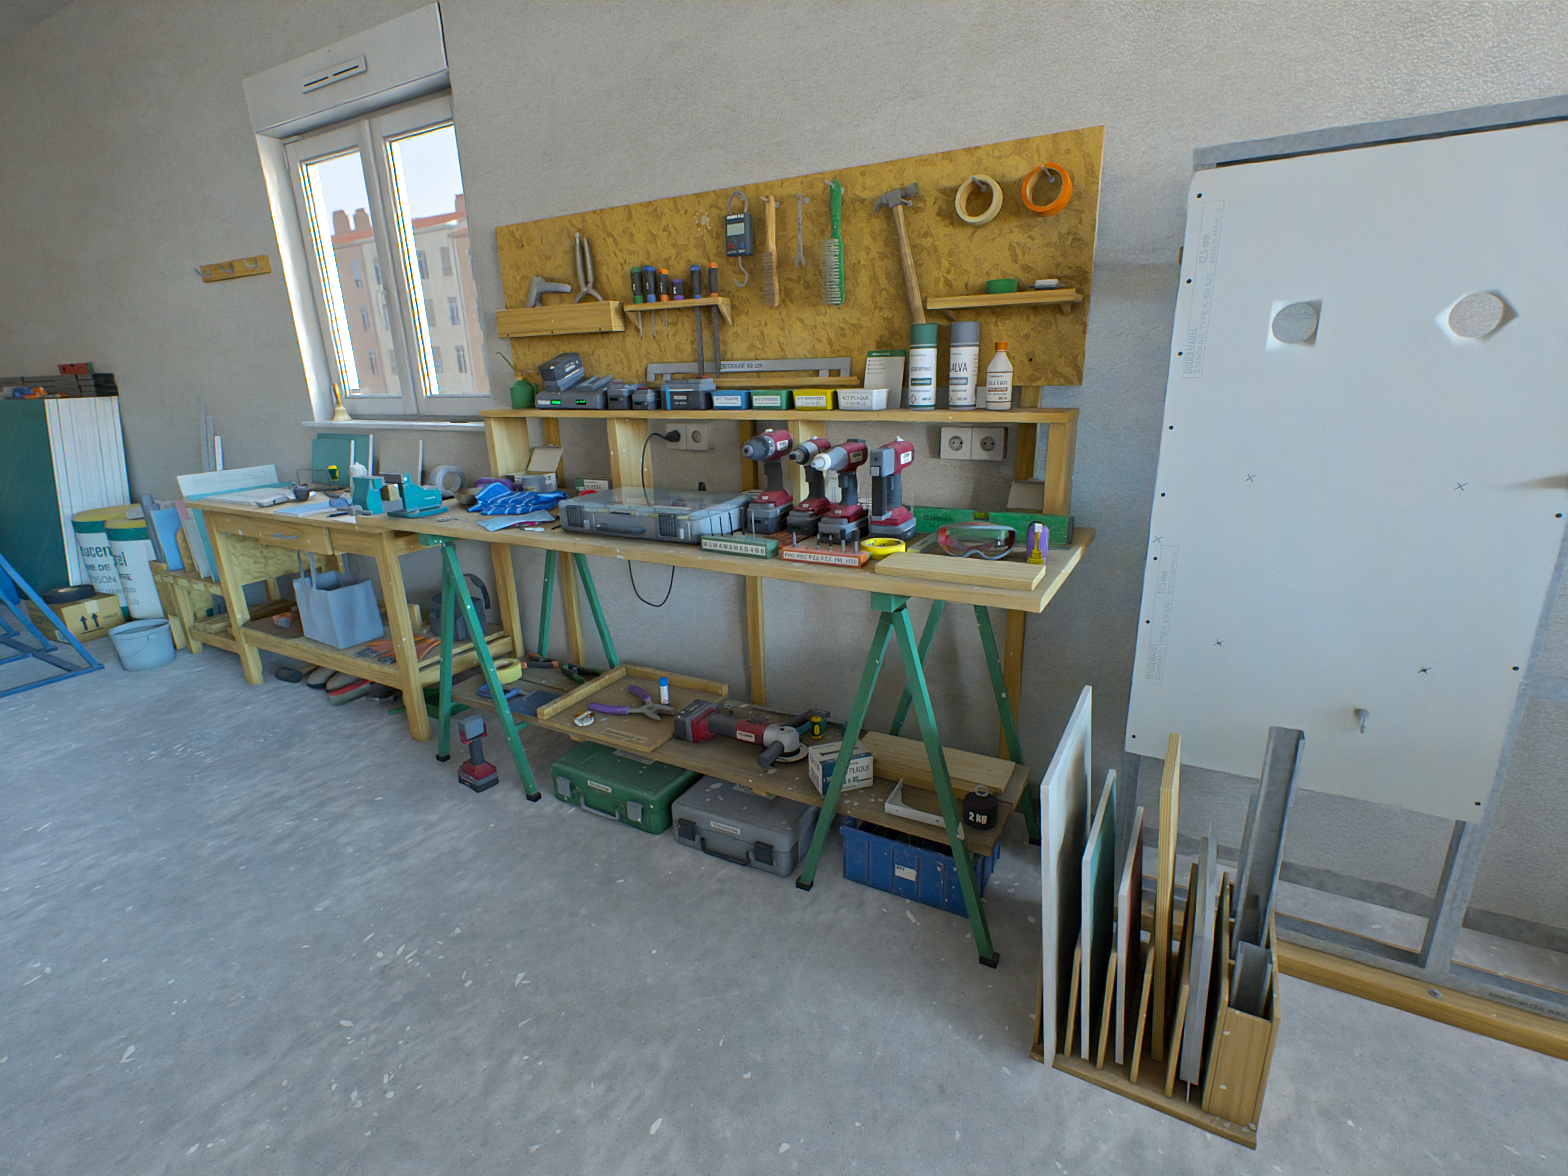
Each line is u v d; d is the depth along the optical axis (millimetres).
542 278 2442
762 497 1854
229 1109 1361
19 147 4074
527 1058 1444
